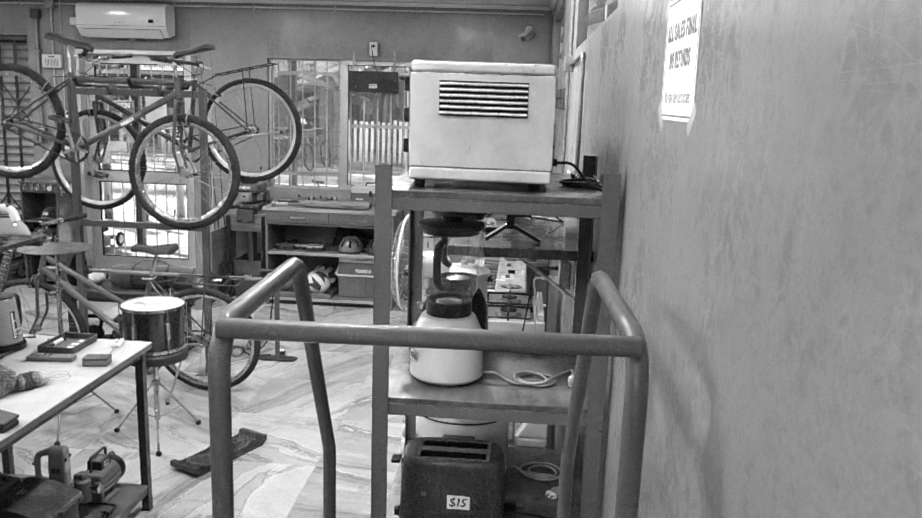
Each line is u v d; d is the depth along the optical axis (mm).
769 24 694
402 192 1626
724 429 778
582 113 2885
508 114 1630
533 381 1837
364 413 4652
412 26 6994
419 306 2106
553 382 1818
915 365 413
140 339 3970
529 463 2182
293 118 5186
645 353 839
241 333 834
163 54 7205
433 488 1783
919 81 422
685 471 938
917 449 406
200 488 3698
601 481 1762
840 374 508
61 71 7312
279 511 3521
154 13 6944
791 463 588
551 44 6931
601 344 821
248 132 5173
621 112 1730
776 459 622
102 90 4911
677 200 1068
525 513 1906
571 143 3452
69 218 4842
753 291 706
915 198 422
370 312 6831
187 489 3683
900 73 445
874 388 459
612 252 1612
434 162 1664
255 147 7305
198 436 4256
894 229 444
